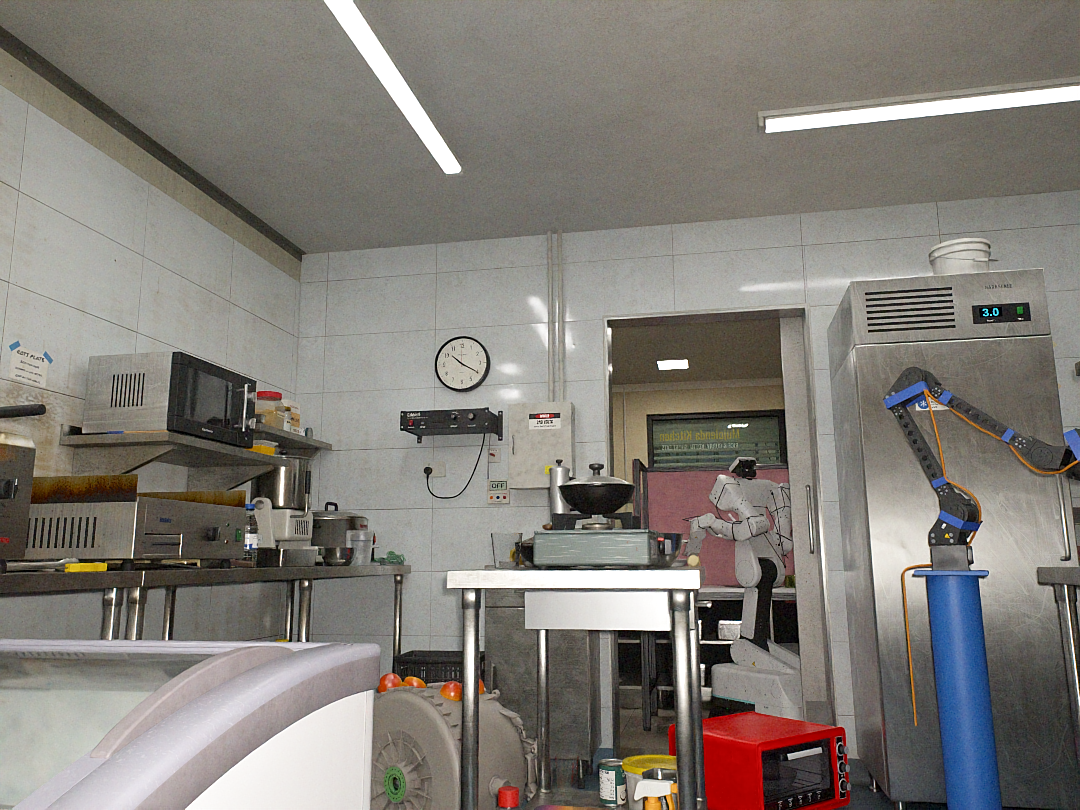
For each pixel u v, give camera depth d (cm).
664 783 178.6
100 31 264.6
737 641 449.0
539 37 268.0
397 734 259.4
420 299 437.4
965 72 289.1
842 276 395.9
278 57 278.2
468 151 342.2
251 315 402.6
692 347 660.8
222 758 63.3
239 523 272.8
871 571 303.5
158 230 336.9
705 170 360.0
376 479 424.7
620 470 791.6
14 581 180.2
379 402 431.7
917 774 287.8
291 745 74.6
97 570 209.8
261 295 412.5
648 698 470.4
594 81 292.7
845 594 371.2
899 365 312.6
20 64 273.1
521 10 254.9
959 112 303.4
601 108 310.2
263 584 403.2
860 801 331.9
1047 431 298.6
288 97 302.1
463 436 419.4
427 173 361.5
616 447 796.2
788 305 398.4
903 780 288.4
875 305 318.6
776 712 401.8
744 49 275.0
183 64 282.0
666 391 796.1
